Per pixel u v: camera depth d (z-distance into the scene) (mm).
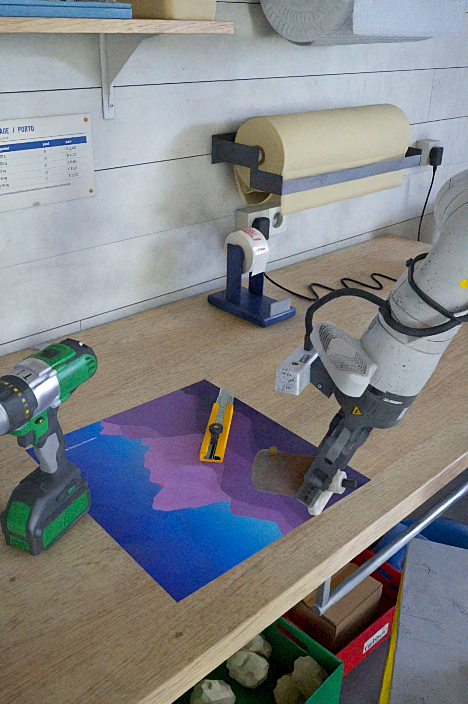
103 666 664
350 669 1685
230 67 1390
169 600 741
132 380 1177
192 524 851
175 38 1274
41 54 1107
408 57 1798
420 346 593
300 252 1764
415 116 1915
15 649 679
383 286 1622
